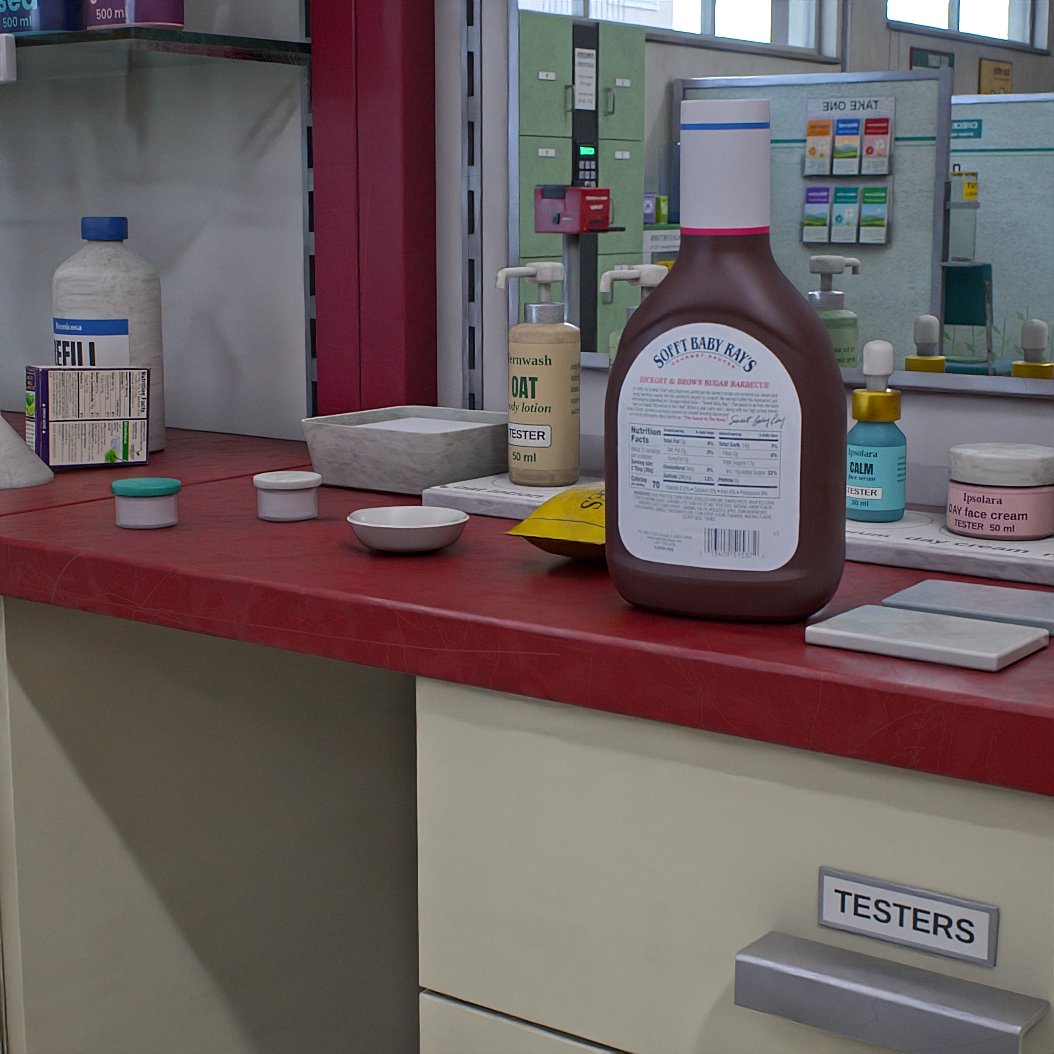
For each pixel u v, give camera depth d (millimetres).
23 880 1188
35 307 1697
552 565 1009
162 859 1285
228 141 1527
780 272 858
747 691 805
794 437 842
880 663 796
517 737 903
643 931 874
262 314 1531
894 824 788
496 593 938
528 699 895
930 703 754
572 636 857
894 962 796
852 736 778
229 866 1339
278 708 1364
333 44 1398
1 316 1727
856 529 1049
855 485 1069
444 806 936
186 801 1298
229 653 1317
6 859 1187
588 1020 900
